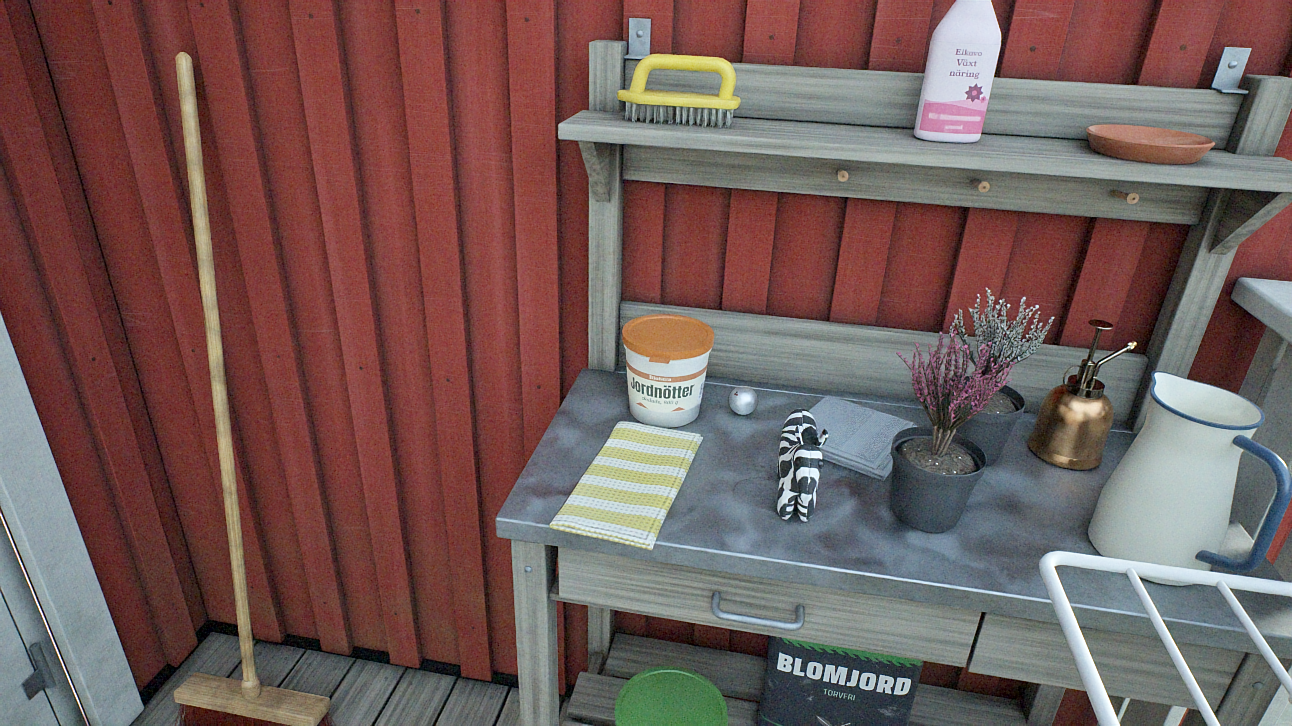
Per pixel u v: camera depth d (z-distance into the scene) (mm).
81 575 1450
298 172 1300
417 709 1685
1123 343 1172
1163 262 1112
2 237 1257
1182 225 1086
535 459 1038
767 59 1071
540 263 1267
